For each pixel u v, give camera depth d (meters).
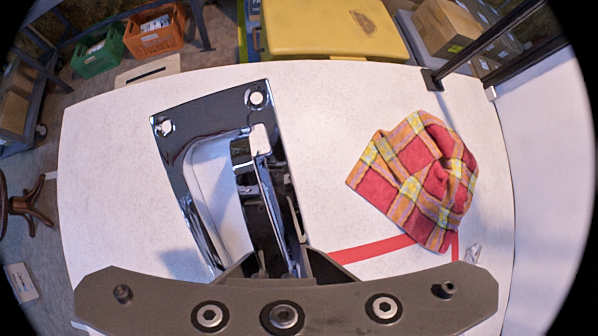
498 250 0.391
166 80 0.345
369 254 0.343
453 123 0.421
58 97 0.914
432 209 0.358
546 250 0.275
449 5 0.605
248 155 0.068
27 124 0.663
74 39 0.733
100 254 0.274
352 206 0.353
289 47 0.593
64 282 0.729
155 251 0.296
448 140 0.361
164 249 0.299
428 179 0.378
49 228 0.772
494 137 0.446
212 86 0.355
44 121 0.866
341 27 0.637
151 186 0.313
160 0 0.833
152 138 0.325
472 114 0.441
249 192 0.070
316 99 0.376
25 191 0.726
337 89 0.386
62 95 0.923
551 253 0.254
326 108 0.376
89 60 0.891
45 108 0.879
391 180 0.366
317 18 0.631
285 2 0.628
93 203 0.288
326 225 0.342
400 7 0.944
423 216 0.362
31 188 0.773
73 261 0.256
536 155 0.335
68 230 0.266
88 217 0.281
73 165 0.290
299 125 0.364
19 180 0.744
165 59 0.804
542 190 0.319
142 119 0.328
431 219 0.356
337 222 0.345
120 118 0.321
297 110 0.368
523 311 0.296
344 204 0.352
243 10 1.199
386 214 0.355
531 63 0.271
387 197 0.360
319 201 0.347
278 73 0.376
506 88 0.413
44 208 0.785
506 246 0.398
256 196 0.070
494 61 1.078
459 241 0.374
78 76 0.965
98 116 0.314
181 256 0.302
